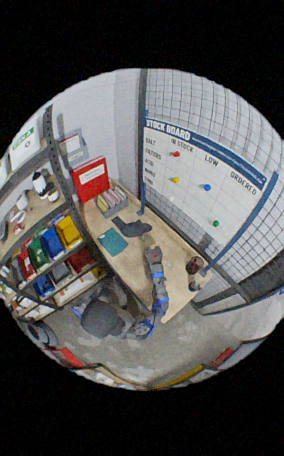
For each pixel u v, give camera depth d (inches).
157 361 42.75
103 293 35.79
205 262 32.37
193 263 34.62
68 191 24.86
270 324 40.30
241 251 25.60
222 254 25.57
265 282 20.81
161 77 12.58
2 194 11.95
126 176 47.34
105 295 35.74
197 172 20.09
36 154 14.52
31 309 34.85
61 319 51.31
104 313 14.45
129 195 44.93
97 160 37.82
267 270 19.65
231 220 19.59
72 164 32.65
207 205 22.21
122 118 30.34
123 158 42.29
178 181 24.22
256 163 14.24
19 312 29.77
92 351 43.42
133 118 27.75
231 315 54.97
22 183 25.47
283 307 43.58
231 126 13.59
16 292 24.52
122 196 42.84
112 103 27.61
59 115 19.95
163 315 24.90
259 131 9.71
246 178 13.92
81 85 13.37
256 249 21.81
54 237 38.11
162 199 39.08
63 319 51.59
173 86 13.91
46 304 42.15
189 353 44.72
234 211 18.31
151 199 43.37
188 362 40.85
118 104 27.04
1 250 17.90
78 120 25.92
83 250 52.62
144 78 13.73
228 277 30.76
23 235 21.33
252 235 20.13
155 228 40.24
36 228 23.60
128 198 46.35
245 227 18.32
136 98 21.96
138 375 35.72
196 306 57.08
